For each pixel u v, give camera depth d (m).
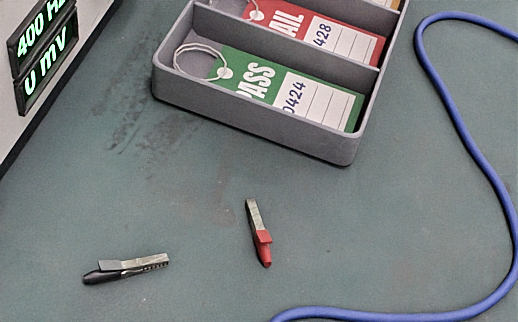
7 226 0.400
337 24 0.537
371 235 0.447
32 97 0.404
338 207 0.454
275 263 0.422
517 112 0.537
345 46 0.525
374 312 0.417
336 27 0.535
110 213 0.418
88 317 0.380
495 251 0.460
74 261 0.396
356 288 0.423
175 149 0.453
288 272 0.420
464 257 0.452
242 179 0.451
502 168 0.501
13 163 0.423
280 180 0.456
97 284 0.391
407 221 0.459
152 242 0.413
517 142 0.519
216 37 0.504
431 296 0.431
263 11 0.528
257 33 0.492
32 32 0.382
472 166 0.497
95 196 0.422
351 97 0.498
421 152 0.494
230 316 0.397
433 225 0.461
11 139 0.400
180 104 0.466
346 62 0.490
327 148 0.459
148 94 0.473
